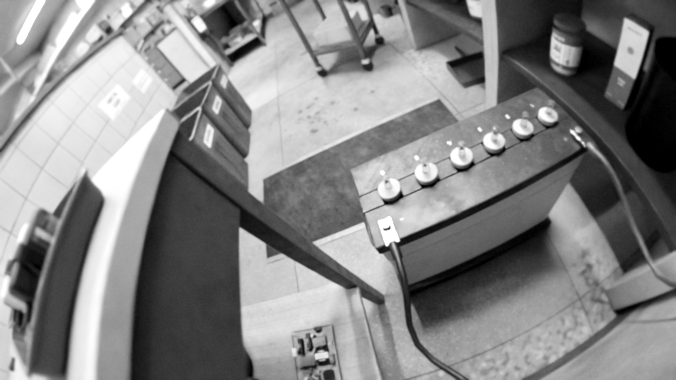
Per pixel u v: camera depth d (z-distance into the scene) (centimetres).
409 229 43.4
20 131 50.0
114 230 11.3
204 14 227.2
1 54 126.1
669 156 22.2
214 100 134.8
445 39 143.3
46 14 182.9
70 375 6.6
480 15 80.8
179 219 17.5
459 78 118.6
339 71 168.7
